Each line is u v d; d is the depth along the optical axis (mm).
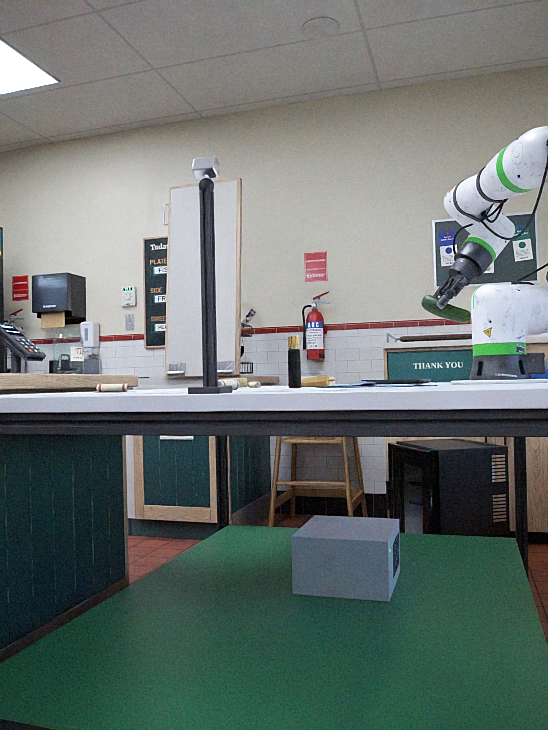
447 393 911
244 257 4129
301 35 3235
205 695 1227
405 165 3821
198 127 4239
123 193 4407
